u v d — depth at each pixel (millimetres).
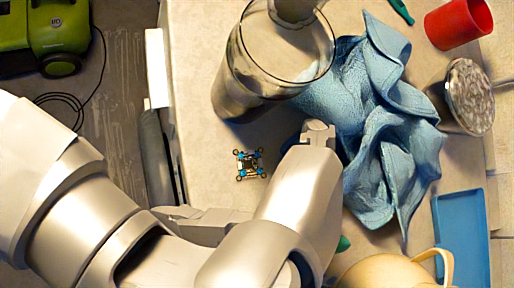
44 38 544
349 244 300
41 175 91
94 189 112
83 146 111
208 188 329
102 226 111
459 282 613
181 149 304
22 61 567
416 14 461
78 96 772
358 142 424
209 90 307
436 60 503
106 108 841
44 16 515
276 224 154
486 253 640
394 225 497
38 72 667
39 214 93
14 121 79
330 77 327
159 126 502
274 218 165
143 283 122
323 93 325
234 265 129
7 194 82
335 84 328
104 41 761
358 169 376
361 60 373
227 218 188
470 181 598
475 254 633
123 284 120
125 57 834
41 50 569
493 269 689
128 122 898
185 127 301
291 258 174
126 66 845
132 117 903
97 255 109
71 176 101
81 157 106
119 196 124
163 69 369
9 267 725
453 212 574
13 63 553
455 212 577
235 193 348
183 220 185
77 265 106
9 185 82
